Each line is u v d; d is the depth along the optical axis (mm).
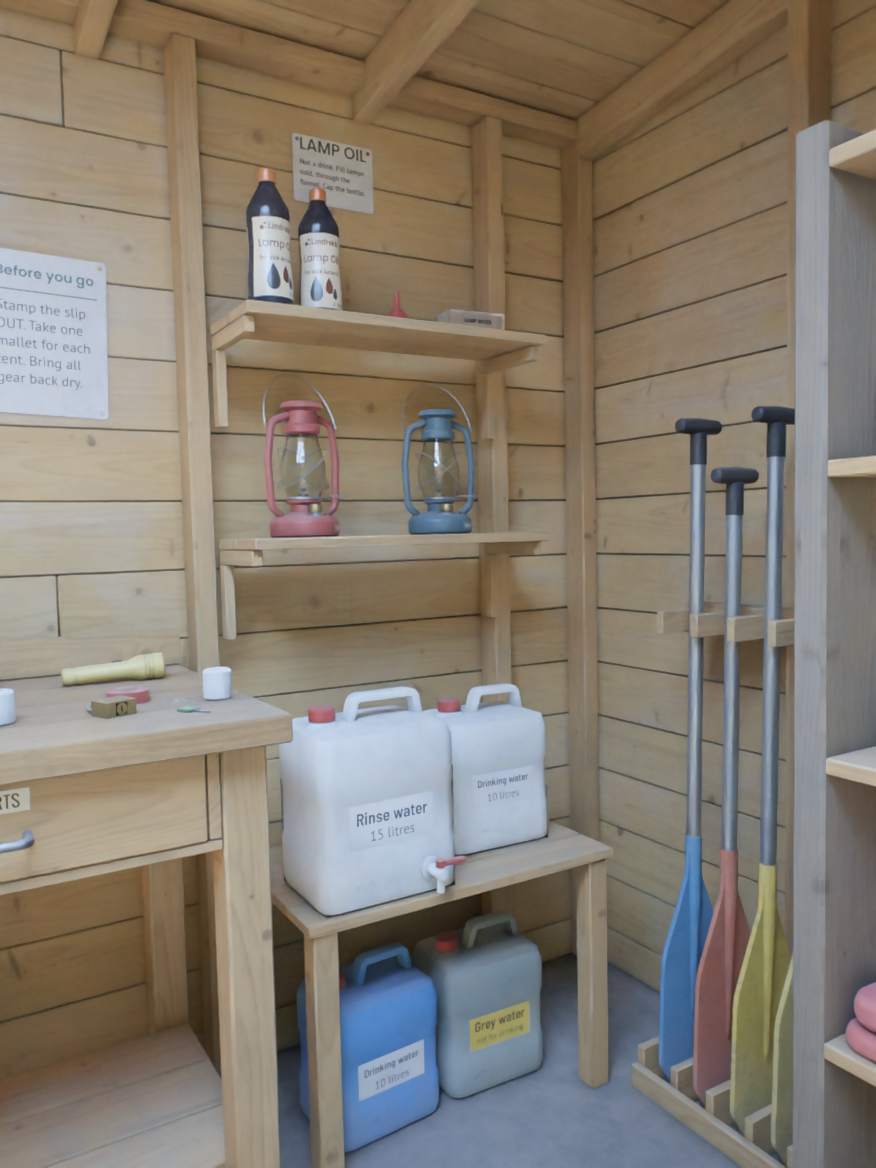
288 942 1967
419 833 1570
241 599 1877
